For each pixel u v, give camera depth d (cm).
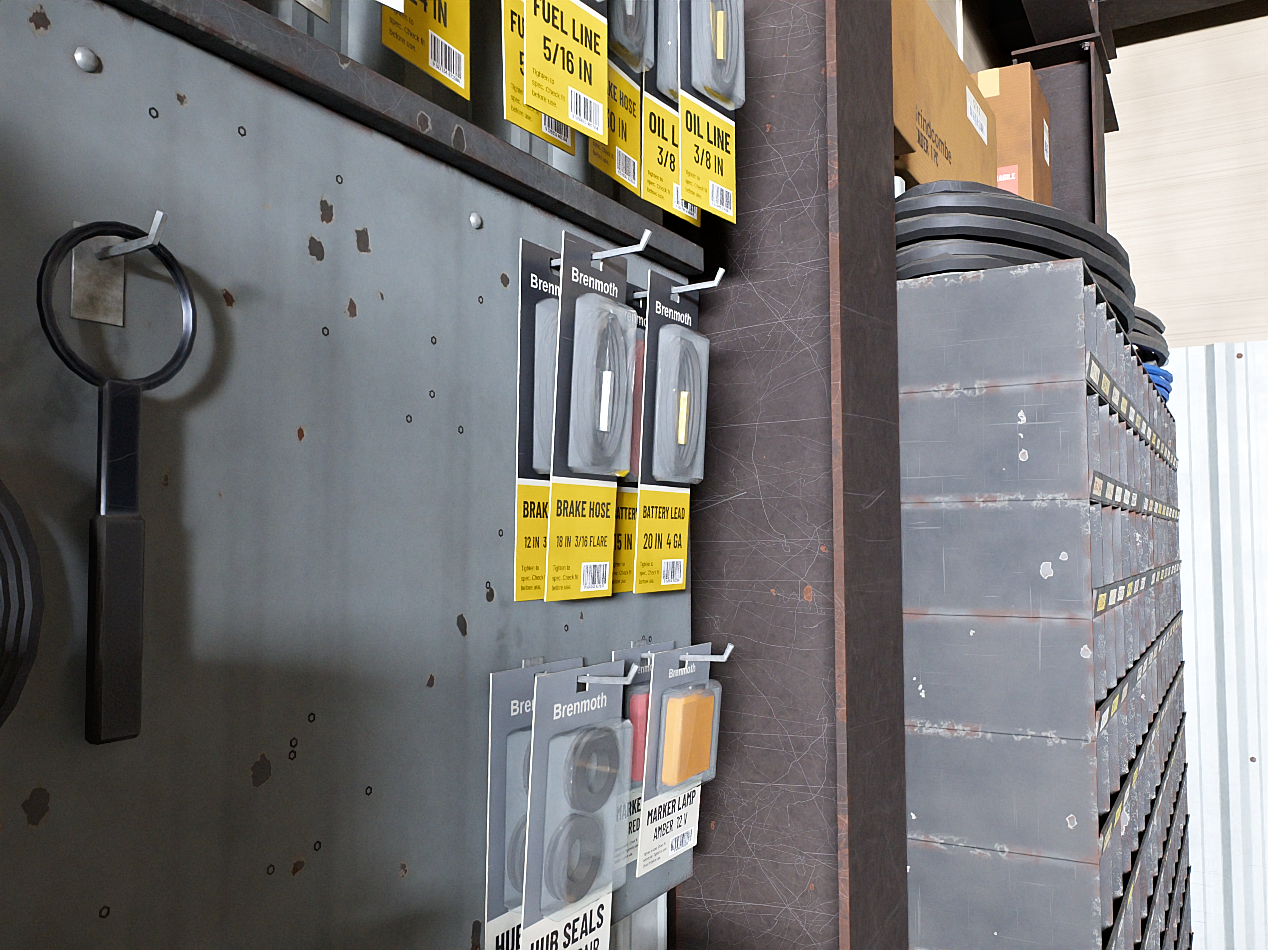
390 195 63.1
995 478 105.6
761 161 107.1
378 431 61.6
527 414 73.8
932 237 114.2
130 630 45.0
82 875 45.2
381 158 62.5
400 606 62.8
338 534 58.7
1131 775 124.8
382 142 62.6
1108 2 313.9
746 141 108.0
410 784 63.1
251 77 54.4
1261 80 323.7
